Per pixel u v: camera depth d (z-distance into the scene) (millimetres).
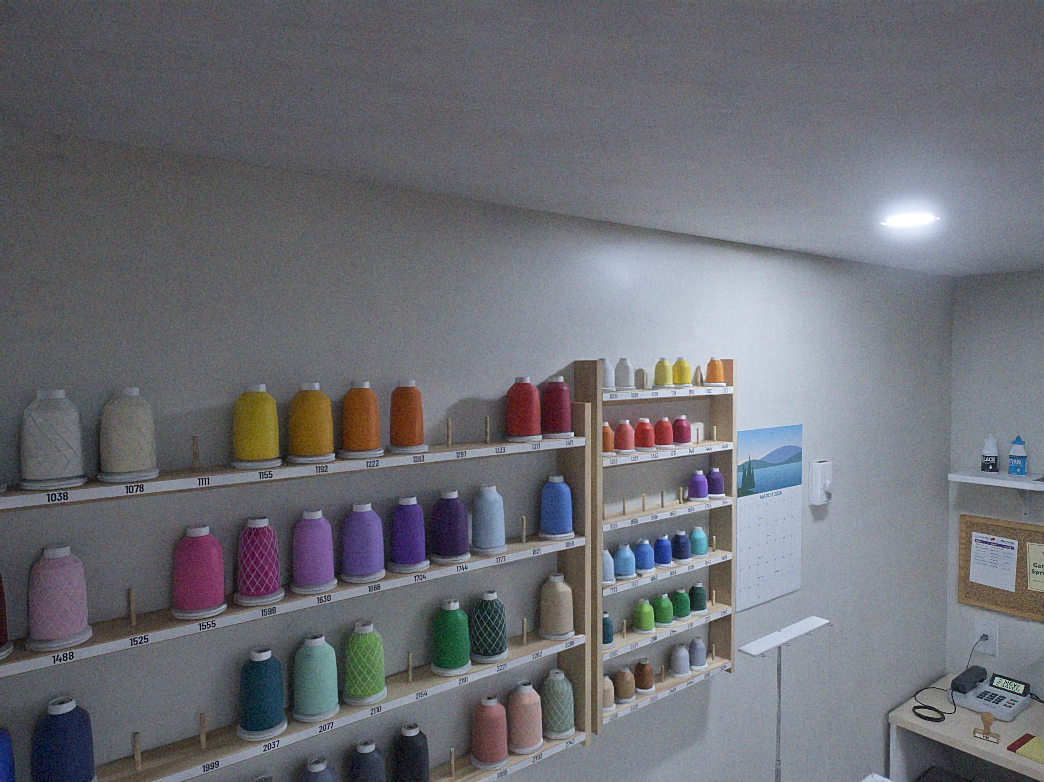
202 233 929
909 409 2225
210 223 935
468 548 1129
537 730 1218
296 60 631
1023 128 831
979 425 2355
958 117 792
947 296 2375
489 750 1163
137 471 832
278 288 993
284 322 1000
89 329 854
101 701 874
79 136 841
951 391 2418
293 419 959
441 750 1184
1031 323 2231
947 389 2398
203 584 875
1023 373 2252
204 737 906
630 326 1434
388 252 1096
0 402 803
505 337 1240
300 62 635
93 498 794
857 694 2073
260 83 683
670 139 866
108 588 875
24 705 825
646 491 1479
